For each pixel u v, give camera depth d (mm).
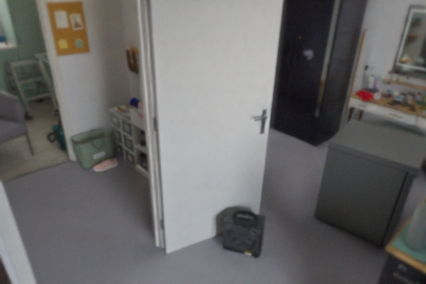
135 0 1776
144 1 1740
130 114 3276
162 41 1808
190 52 1915
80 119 3620
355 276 2393
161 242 2548
